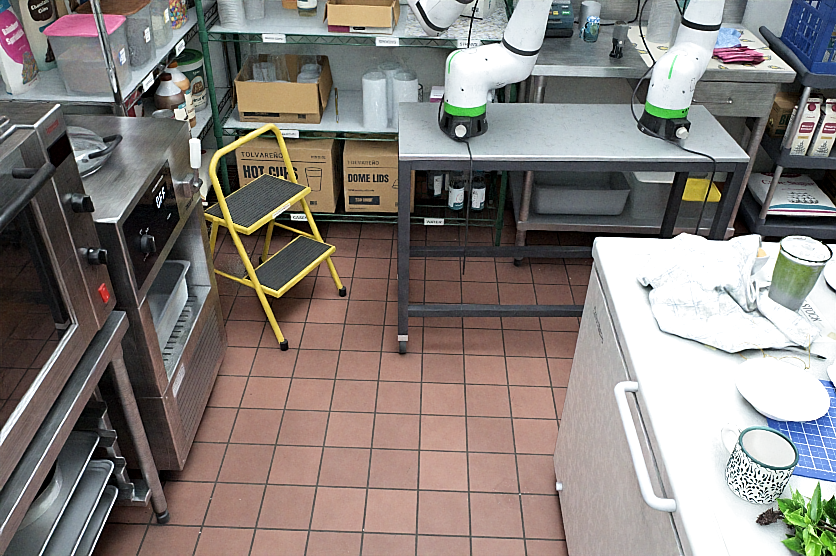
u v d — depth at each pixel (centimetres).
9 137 121.2
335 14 259.7
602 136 227.8
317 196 304.4
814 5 295.6
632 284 153.8
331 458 222.2
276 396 243.2
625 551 137.1
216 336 231.8
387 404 241.2
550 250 281.9
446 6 213.8
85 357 149.4
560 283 299.2
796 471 113.4
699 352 136.4
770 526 105.5
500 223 306.3
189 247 216.1
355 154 294.9
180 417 199.7
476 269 306.2
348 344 265.5
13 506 119.7
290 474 216.9
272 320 257.2
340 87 322.6
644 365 133.2
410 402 242.2
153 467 189.2
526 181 283.5
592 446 165.9
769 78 252.9
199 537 198.9
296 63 307.9
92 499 170.1
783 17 298.8
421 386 248.5
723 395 127.2
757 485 106.3
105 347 152.1
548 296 291.8
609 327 154.4
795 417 117.4
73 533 162.6
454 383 250.0
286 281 255.8
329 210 308.3
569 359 261.2
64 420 135.5
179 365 197.4
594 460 163.6
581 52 264.3
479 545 198.6
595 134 229.0
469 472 218.9
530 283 298.8
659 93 221.6
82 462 166.5
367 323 275.6
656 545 119.6
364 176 299.8
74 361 140.5
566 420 196.2
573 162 217.2
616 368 147.8
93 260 144.6
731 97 257.9
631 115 241.9
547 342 268.6
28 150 121.8
